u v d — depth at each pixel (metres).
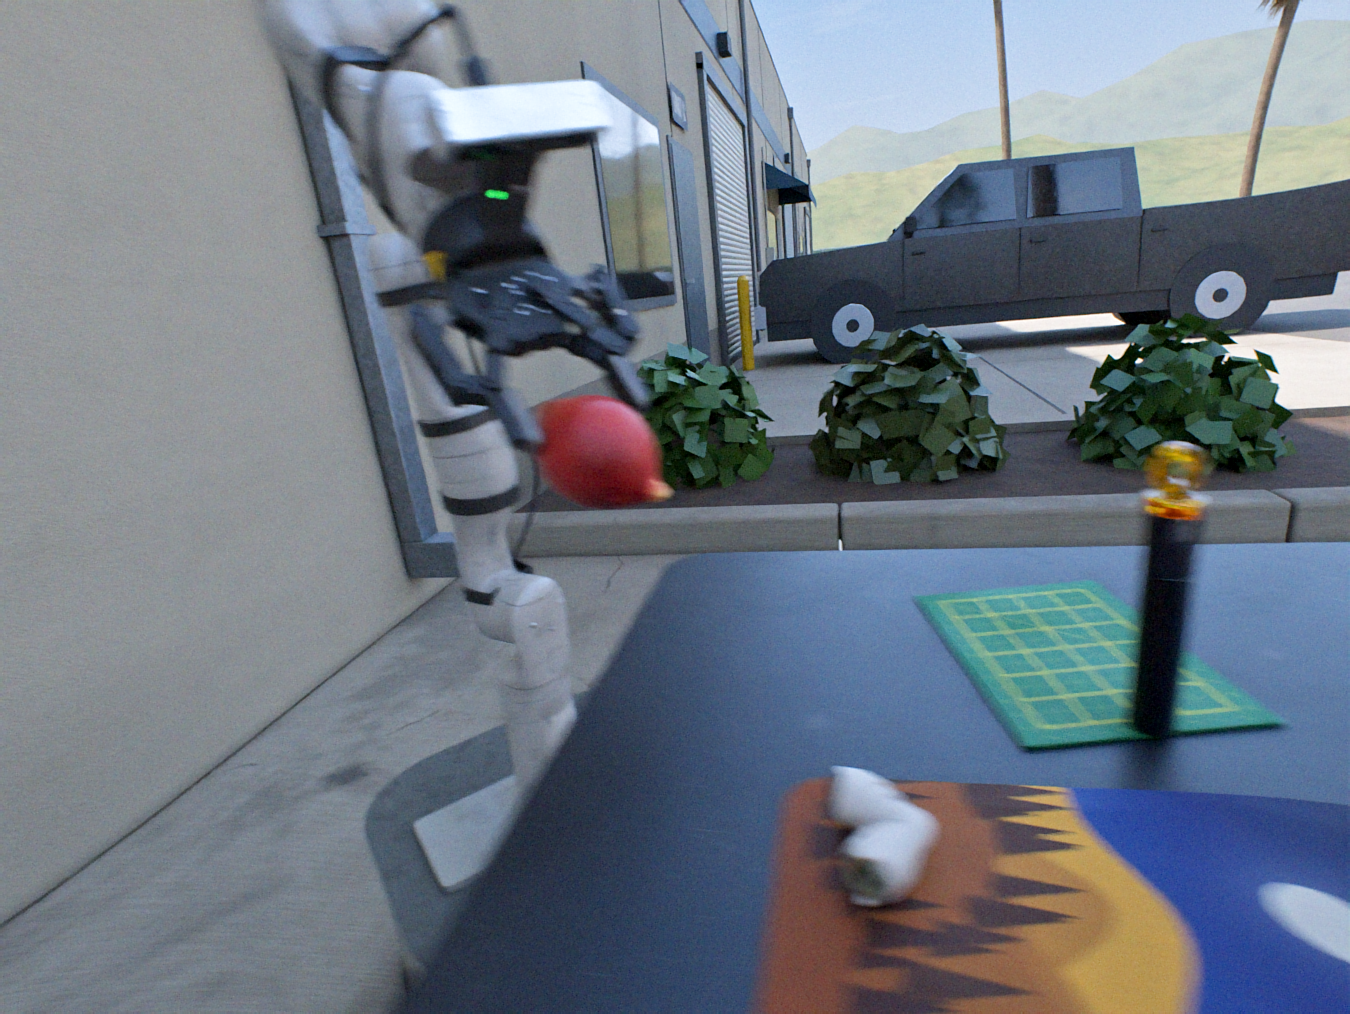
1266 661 0.415
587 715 0.425
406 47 0.374
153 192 1.592
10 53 1.415
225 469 1.742
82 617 1.420
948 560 0.595
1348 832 0.295
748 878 0.300
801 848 0.309
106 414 1.473
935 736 0.377
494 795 1.027
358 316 2.150
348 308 2.147
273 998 1.105
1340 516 2.279
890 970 0.252
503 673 0.945
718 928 0.278
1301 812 0.305
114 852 1.457
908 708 0.403
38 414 1.366
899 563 0.598
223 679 1.719
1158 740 0.358
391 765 1.633
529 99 0.359
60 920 1.325
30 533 1.347
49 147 1.430
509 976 0.267
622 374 0.455
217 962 1.180
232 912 1.270
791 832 0.318
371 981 1.110
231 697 1.739
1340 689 0.386
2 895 1.344
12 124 1.392
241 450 1.789
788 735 0.389
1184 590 0.332
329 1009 1.075
